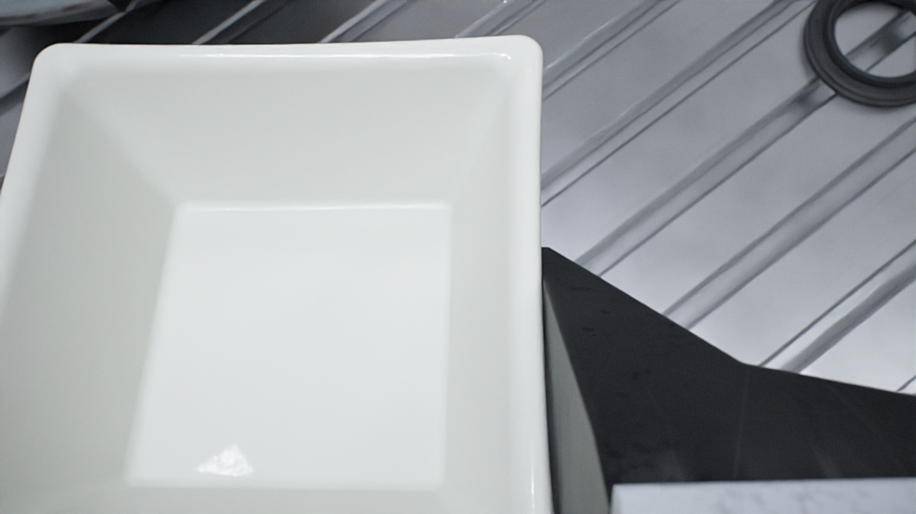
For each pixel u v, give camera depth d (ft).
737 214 0.960
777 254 0.982
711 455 0.204
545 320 0.328
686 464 0.201
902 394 0.228
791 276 0.934
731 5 1.037
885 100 0.963
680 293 0.940
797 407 0.222
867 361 0.900
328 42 1.081
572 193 0.986
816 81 1.003
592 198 0.982
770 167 0.973
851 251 0.936
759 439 0.208
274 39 1.084
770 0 1.034
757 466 0.200
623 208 0.975
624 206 0.976
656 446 0.207
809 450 0.204
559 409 0.286
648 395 0.231
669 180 0.980
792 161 0.972
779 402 0.225
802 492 0.183
